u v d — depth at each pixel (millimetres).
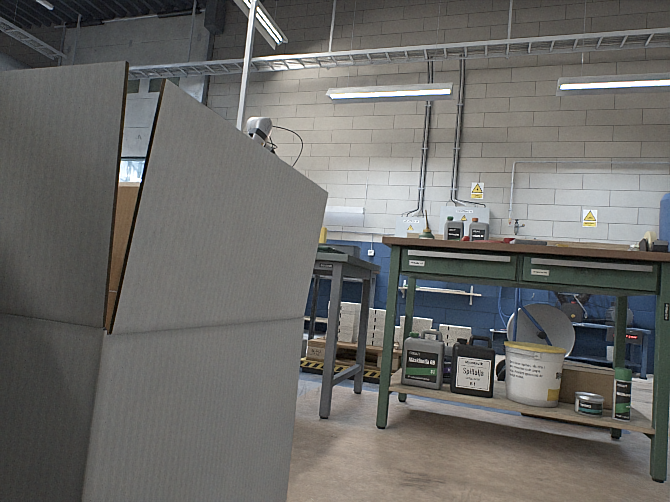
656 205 5251
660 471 1766
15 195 328
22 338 318
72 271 308
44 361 310
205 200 375
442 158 6056
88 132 309
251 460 509
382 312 3354
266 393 534
